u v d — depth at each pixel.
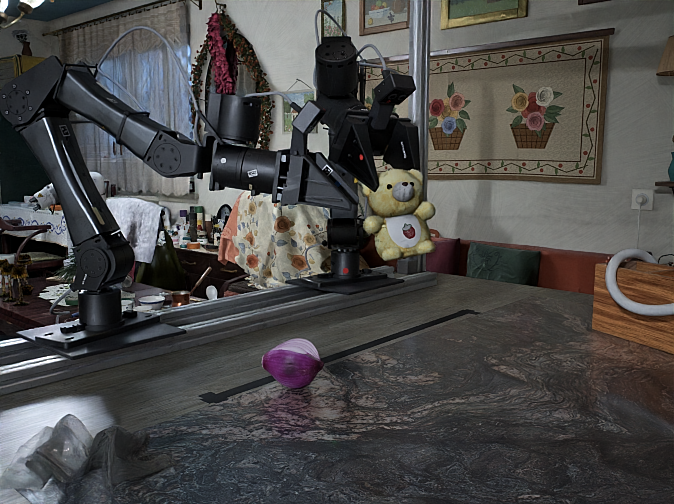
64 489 0.616
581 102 2.803
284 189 0.886
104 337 0.999
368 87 3.587
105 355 0.963
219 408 0.814
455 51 3.179
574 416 0.789
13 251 5.430
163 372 0.952
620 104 2.704
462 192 3.260
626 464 0.667
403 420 0.777
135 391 0.876
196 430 0.749
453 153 3.258
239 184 0.933
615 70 2.704
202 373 0.948
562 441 0.720
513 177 3.053
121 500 0.597
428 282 1.571
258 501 0.595
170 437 0.730
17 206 4.912
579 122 2.817
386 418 0.783
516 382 0.908
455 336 1.139
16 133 5.357
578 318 1.265
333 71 0.947
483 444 0.713
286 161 0.896
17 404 0.830
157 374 0.944
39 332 1.032
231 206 4.526
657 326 1.059
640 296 1.086
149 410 0.810
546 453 0.691
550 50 2.870
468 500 0.597
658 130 2.616
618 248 2.770
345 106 0.979
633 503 0.592
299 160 0.876
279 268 3.104
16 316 2.341
